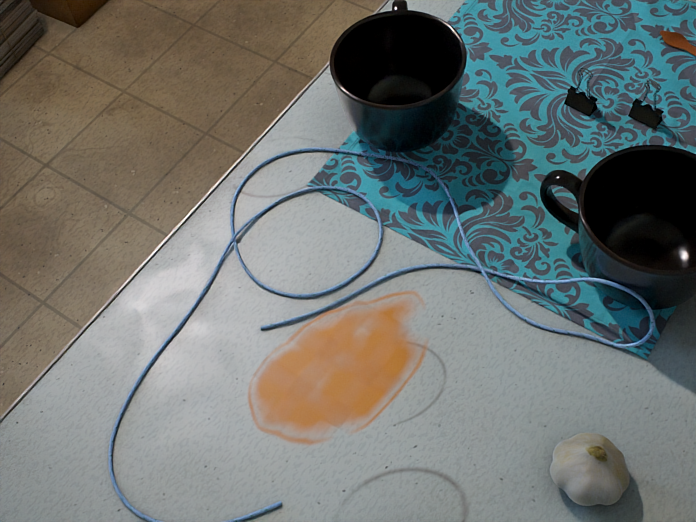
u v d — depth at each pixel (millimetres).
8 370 1547
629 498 584
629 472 593
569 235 700
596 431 611
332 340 667
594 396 625
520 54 813
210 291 701
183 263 718
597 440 578
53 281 1643
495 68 806
